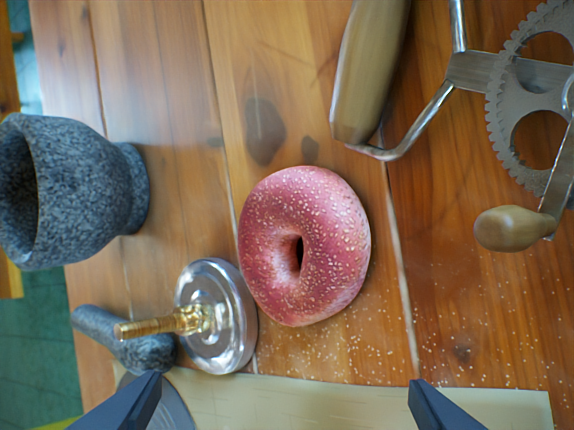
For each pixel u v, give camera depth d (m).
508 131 0.220
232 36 0.379
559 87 0.205
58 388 3.312
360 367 0.320
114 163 0.446
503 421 0.259
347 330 0.325
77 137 0.431
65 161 0.414
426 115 0.256
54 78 0.600
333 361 0.335
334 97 0.284
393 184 0.293
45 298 3.348
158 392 0.182
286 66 0.344
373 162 0.302
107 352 0.559
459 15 0.241
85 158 0.424
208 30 0.398
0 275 2.366
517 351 0.252
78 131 0.437
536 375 0.247
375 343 0.311
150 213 0.476
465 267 0.267
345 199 0.297
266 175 0.366
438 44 0.268
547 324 0.241
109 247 0.538
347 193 0.300
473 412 0.269
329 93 0.321
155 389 0.178
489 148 0.254
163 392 0.475
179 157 0.437
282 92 0.349
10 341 3.899
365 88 0.274
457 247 0.270
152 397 0.174
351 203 0.297
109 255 0.539
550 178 0.204
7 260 2.285
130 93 0.484
